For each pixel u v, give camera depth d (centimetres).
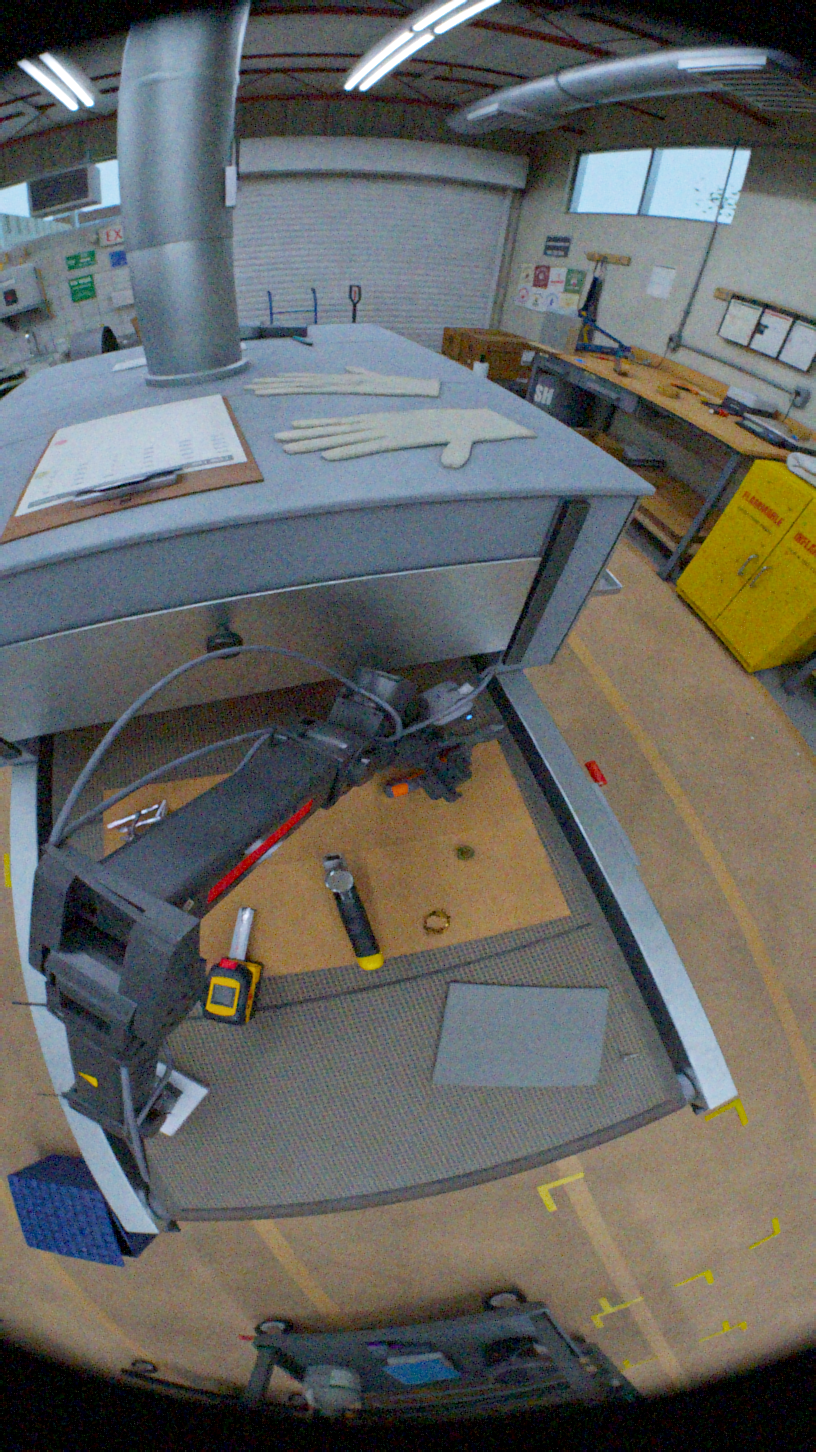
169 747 61.7
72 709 49.1
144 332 48.3
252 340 79.0
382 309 317.8
